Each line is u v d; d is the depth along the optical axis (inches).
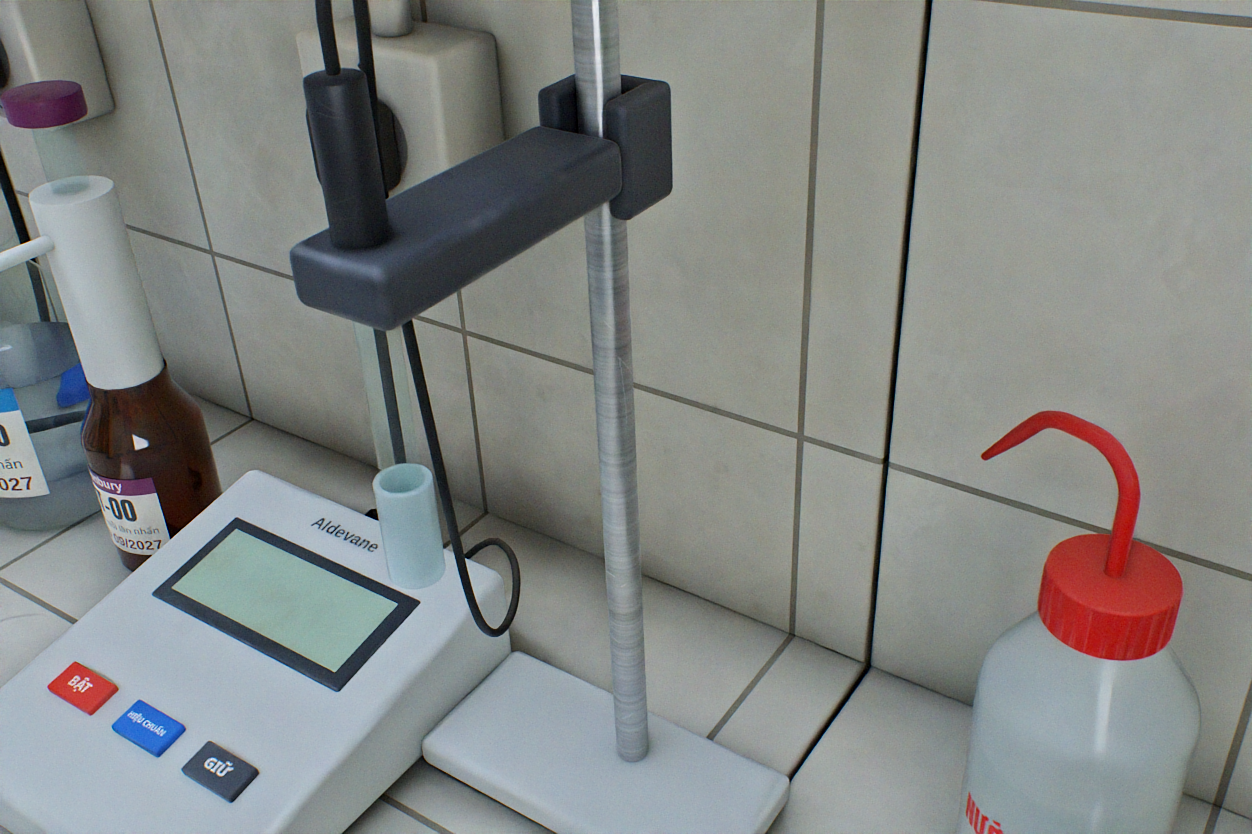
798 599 24.00
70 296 23.65
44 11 27.11
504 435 26.73
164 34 26.85
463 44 21.17
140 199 30.35
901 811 20.88
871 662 23.71
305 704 20.78
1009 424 19.53
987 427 19.78
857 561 22.68
